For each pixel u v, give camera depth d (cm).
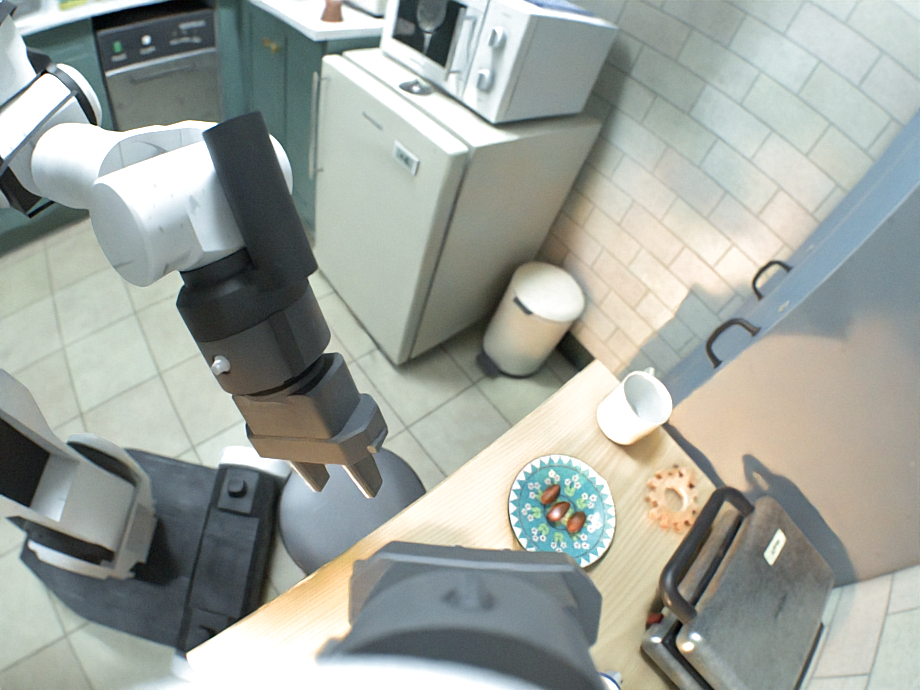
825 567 43.7
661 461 61.8
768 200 87.6
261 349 24.5
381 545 46.5
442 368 152.6
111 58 109.4
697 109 90.8
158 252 18.8
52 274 132.5
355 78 92.4
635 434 58.4
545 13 70.5
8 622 69.2
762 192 87.9
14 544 81.3
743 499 49.7
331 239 139.9
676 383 88.9
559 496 54.3
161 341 131.1
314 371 28.7
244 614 79.9
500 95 82.7
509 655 7.8
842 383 42.2
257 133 19.4
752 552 43.3
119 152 23.1
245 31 131.5
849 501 45.3
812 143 73.3
